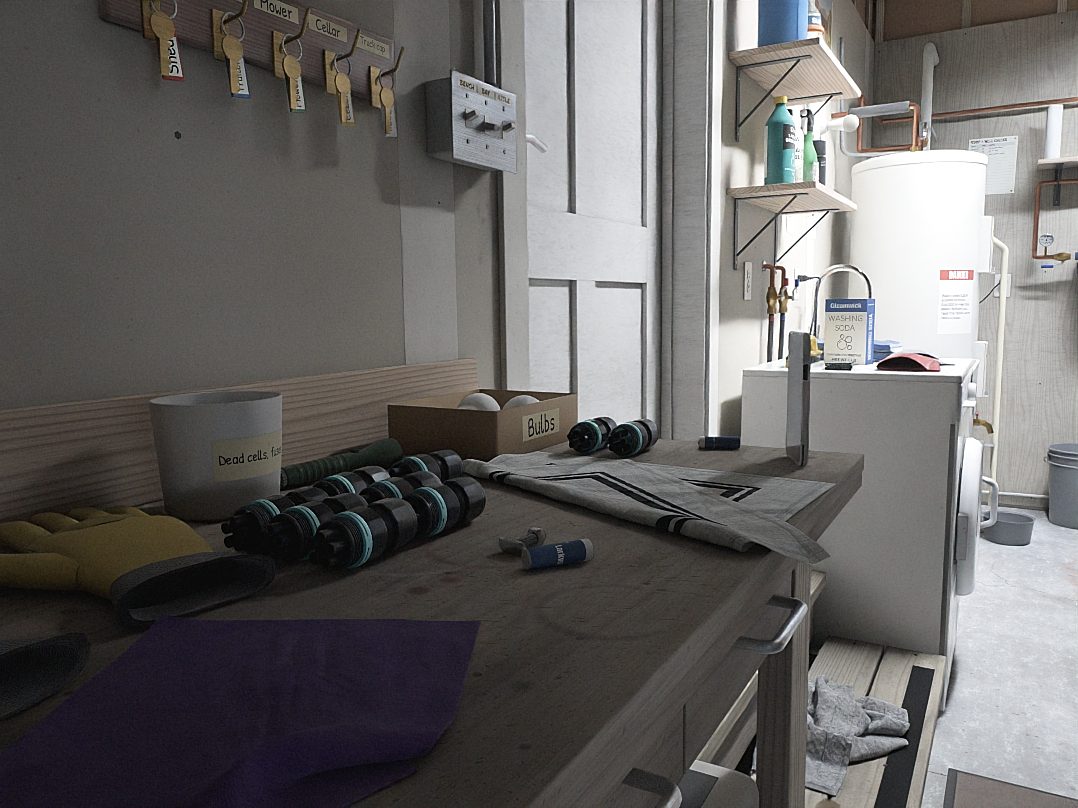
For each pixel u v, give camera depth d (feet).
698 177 6.897
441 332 3.785
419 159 3.584
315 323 3.099
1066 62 12.747
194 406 2.164
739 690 2.322
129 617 1.453
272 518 1.851
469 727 1.123
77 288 2.305
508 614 1.532
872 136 14.268
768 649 2.160
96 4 2.312
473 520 2.207
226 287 2.741
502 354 4.226
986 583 10.195
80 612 1.575
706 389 7.115
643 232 6.748
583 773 1.068
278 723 1.132
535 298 5.365
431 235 3.685
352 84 3.133
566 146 5.627
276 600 1.624
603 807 1.534
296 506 1.874
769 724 2.984
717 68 6.862
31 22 2.164
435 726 1.089
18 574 1.635
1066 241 13.012
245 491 2.254
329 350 3.170
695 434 7.172
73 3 2.256
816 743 5.275
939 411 6.697
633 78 6.532
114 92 2.370
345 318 3.237
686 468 2.833
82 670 1.320
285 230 2.949
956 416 6.638
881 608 7.107
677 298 7.113
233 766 0.944
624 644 1.389
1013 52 13.083
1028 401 13.529
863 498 7.079
